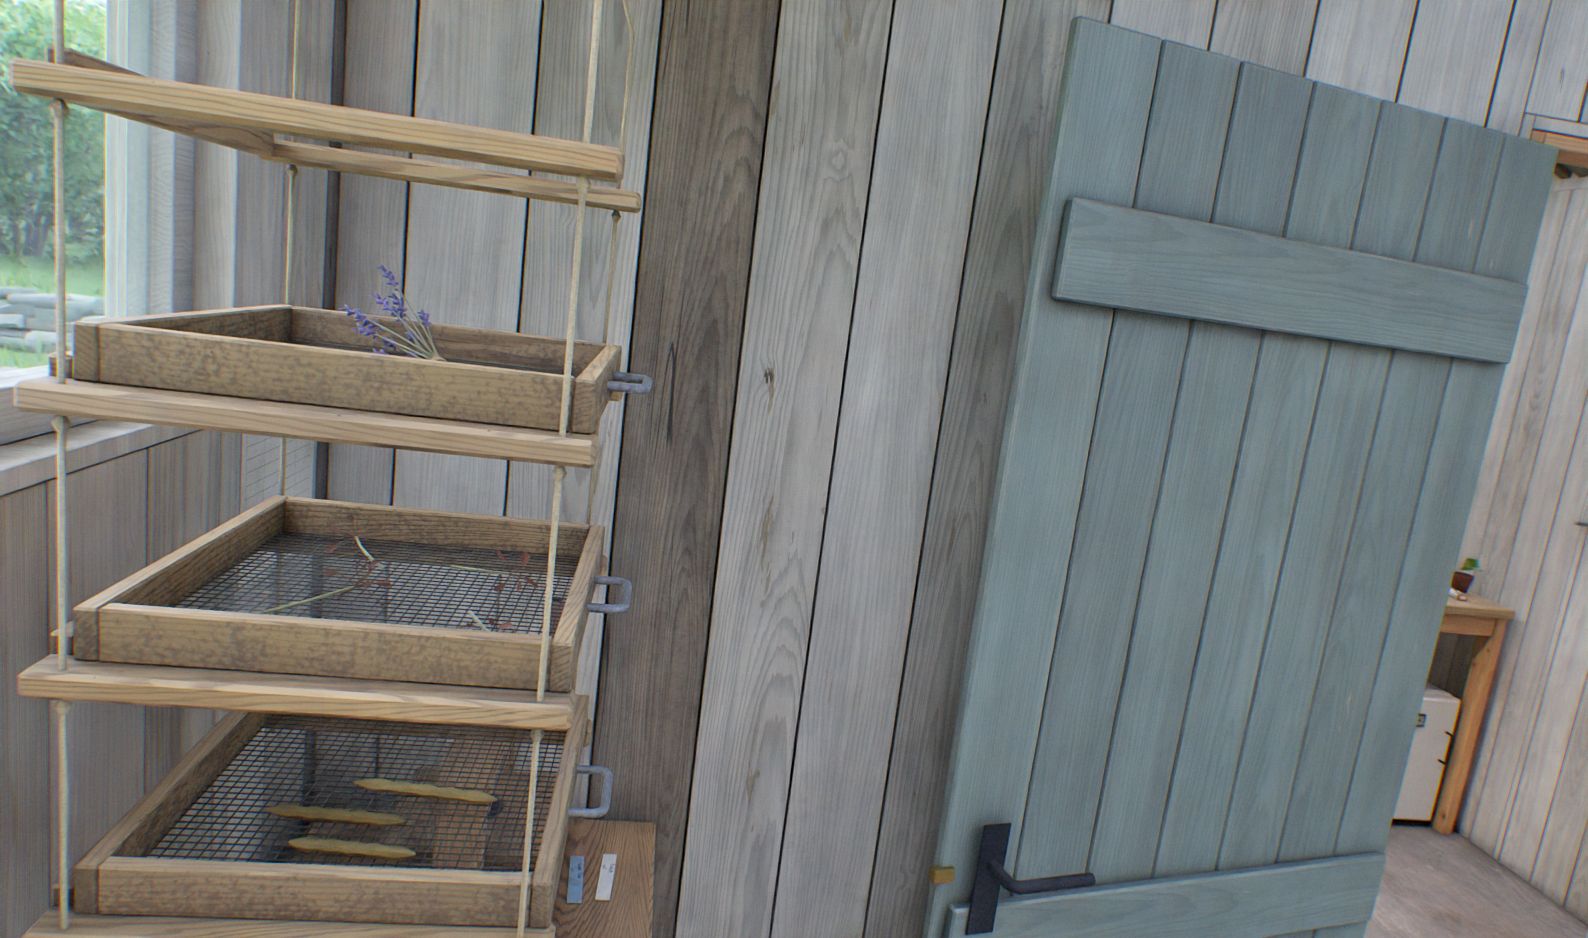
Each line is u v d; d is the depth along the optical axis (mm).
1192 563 1337
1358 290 1316
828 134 1309
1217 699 1408
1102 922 1394
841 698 1466
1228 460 1322
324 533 885
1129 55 1141
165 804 705
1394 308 1346
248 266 1004
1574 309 3623
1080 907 1373
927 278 1363
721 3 1261
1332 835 1559
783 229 1325
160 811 699
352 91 1225
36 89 517
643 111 1273
